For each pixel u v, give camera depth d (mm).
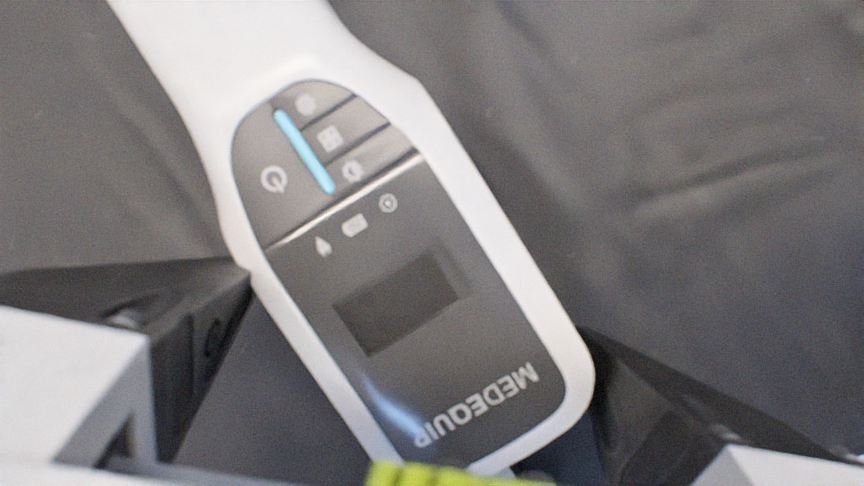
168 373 74
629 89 158
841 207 162
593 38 156
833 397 171
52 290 73
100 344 60
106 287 80
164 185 164
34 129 162
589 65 157
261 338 171
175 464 178
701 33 155
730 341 169
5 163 164
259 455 177
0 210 166
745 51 156
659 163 161
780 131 159
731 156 160
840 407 172
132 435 66
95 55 159
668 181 162
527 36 153
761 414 100
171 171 164
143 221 166
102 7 157
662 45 156
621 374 111
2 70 160
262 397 174
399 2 155
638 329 163
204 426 176
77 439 51
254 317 170
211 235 166
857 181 161
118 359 59
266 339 171
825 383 171
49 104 161
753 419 95
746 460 74
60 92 160
